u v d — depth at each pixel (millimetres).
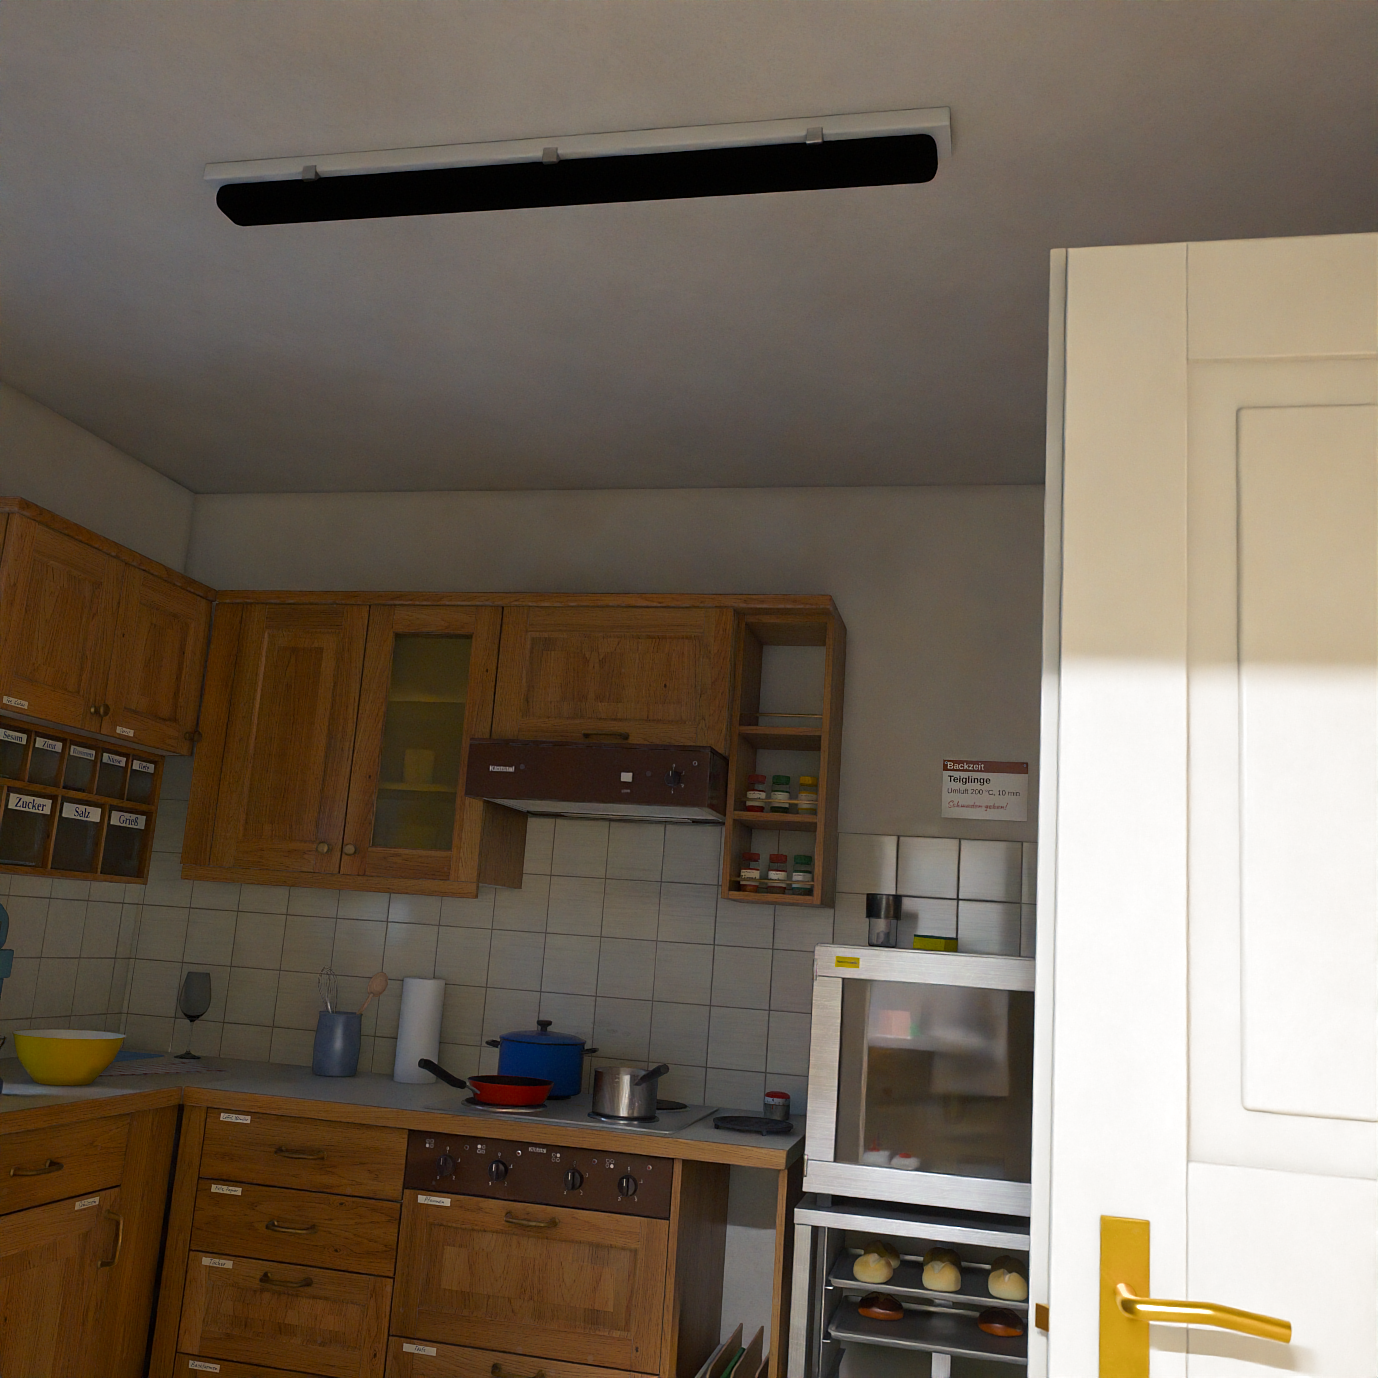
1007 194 2193
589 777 3122
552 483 3763
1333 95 1893
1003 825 3355
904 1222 2651
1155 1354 1109
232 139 2191
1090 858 1196
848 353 2815
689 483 3684
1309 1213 1103
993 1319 2772
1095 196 2181
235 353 3034
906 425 3175
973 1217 2736
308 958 3701
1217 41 1800
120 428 3567
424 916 3648
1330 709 1181
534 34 1882
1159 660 1216
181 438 3611
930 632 3492
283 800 3445
